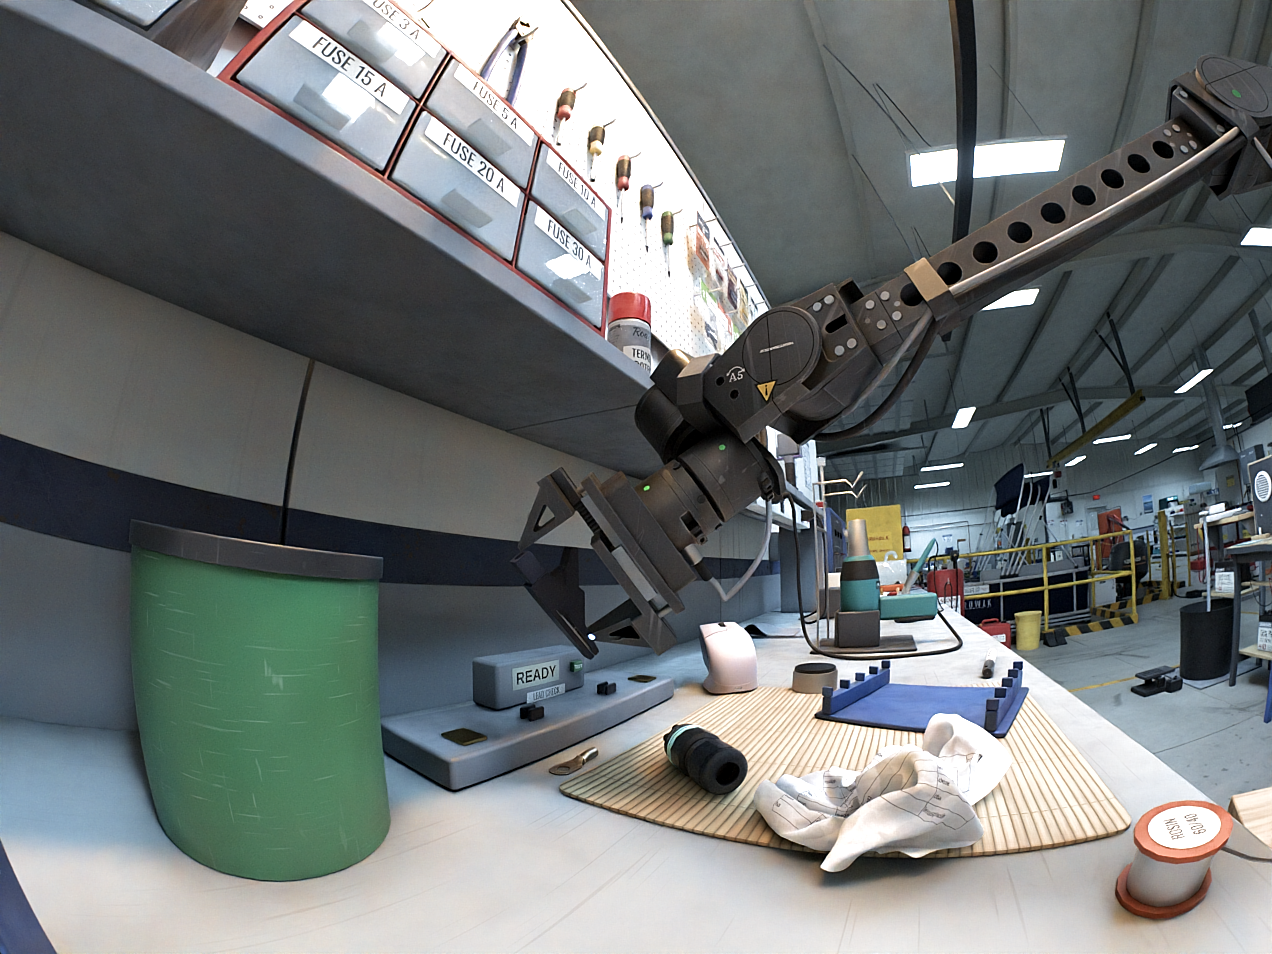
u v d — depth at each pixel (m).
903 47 2.140
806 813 0.198
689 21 2.137
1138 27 1.100
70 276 0.144
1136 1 0.893
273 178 0.160
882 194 3.684
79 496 0.162
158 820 0.094
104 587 0.171
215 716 0.117
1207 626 1.269
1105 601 4.187
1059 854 0.108
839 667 0.649
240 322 0.283
